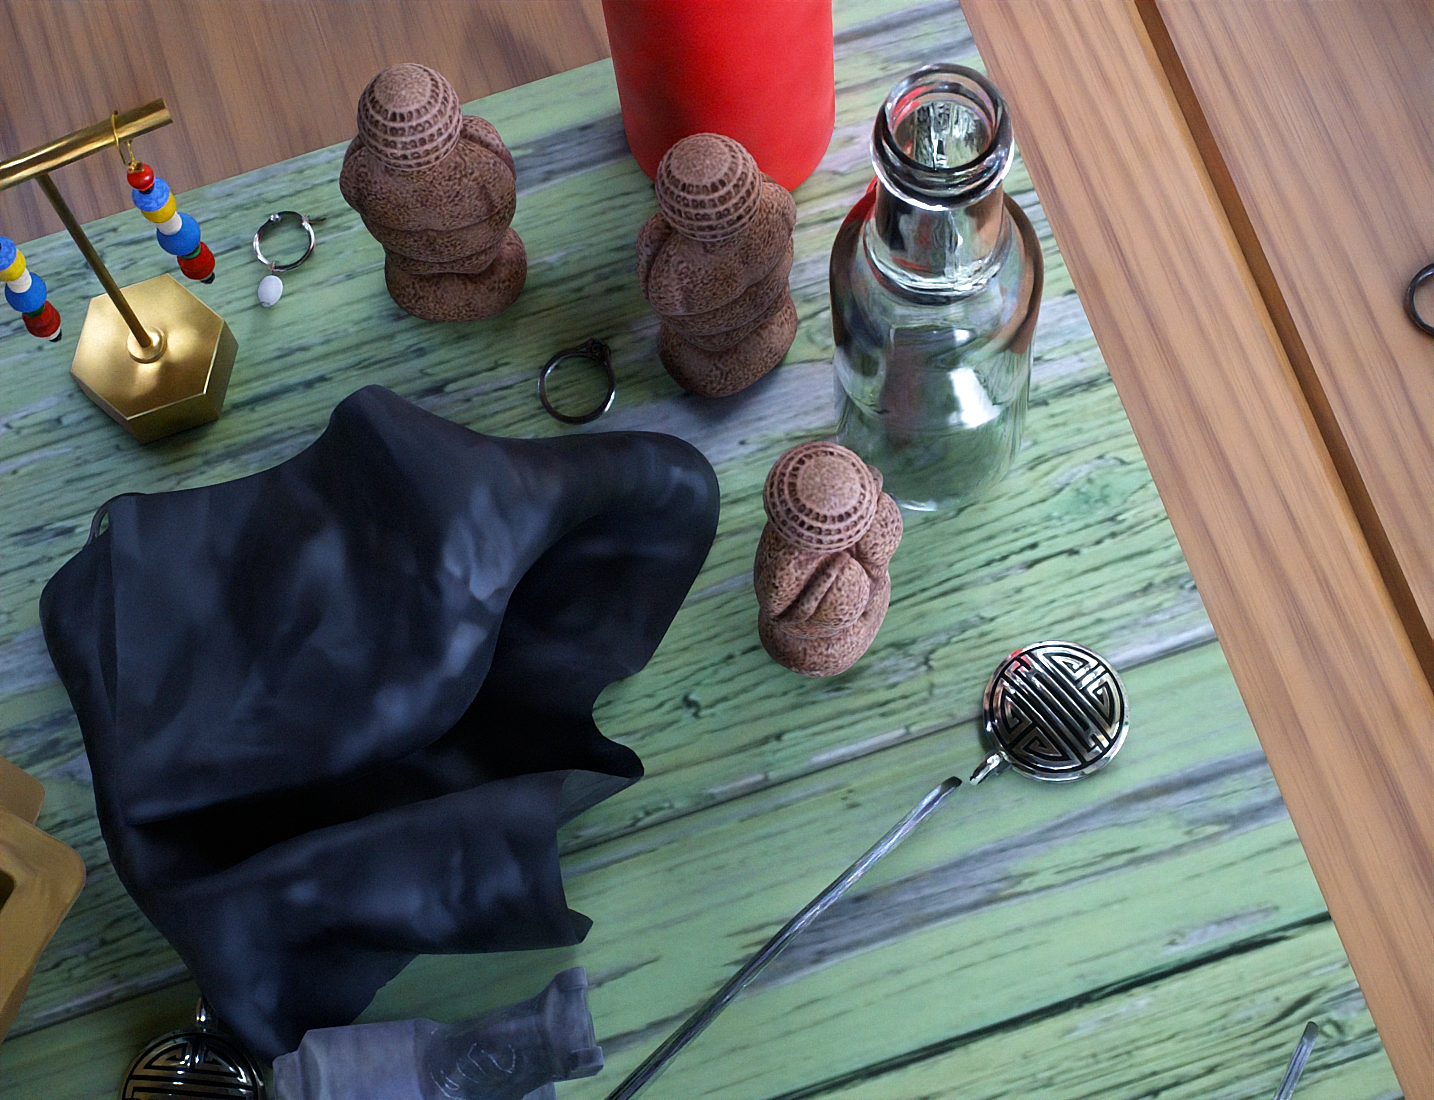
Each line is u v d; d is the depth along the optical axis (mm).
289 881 628
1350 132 727
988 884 667
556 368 717
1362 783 671
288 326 724
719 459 706
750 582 695
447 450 629
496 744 675
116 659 668
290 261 730
